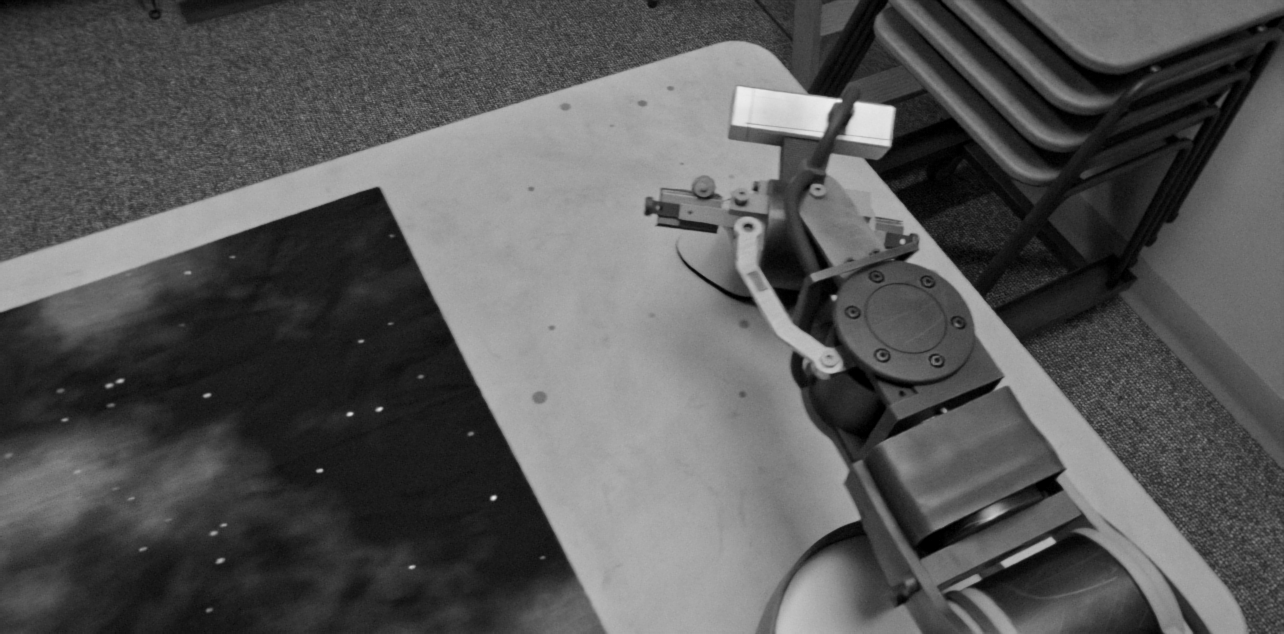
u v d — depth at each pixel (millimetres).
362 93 1916
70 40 1954
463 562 614
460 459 658
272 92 1900
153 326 705
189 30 1998
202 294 725
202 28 2004
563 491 650
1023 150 1164
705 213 544
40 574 589
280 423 664
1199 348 1617
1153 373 1633
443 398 686
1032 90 1135
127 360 686
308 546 613
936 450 353
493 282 752
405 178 813
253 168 1773
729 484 662
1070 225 1796
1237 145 1414
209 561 602
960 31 1195
